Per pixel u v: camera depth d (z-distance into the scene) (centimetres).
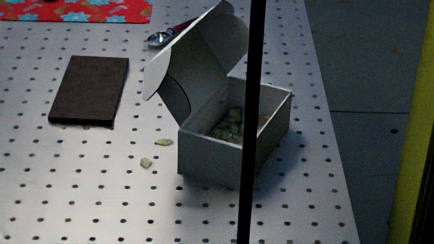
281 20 227.3
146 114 186.2
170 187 164.5
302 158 174.0
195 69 173.3
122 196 161.7
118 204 159.6
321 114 188.4
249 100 123.7
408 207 217.2
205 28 178.3
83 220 155.4
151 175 167.5
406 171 220.1
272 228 155.1
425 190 203.4
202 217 157.1
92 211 157.6
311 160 173.5
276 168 170.8
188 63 172.2
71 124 181.9
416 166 210.2
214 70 178.3
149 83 157.0
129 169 169.0
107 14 226.3
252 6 115.2
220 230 154.2
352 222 157.2
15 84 195.2
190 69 172.1
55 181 165.0
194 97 170.3
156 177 167.0
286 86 198.2
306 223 156.6
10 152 172.6
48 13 225.7
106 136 178.5
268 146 171.9
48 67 202.3
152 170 168.9
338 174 169.7
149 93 155.9
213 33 178.5
